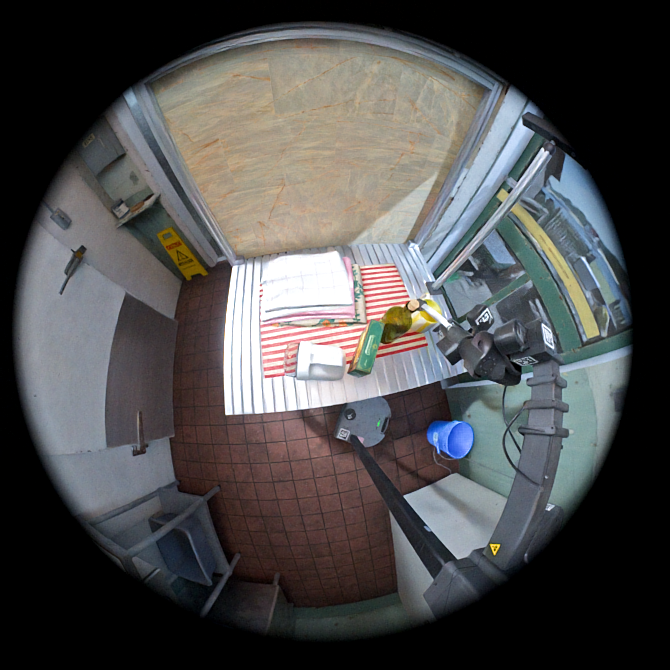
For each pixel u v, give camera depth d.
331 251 0.587
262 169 0.330
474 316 0.257
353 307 0.515
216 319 1.349
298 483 0.924
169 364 1.131
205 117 0.166
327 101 0.191
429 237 0.851
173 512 0.587
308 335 0.516
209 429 1.035
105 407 0.497
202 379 1.168
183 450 0.957
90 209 0.391
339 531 0.778
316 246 0.642
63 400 0.257
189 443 0.983
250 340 0.520
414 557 0.387
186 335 1.297
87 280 0.452
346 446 1.020
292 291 0.539
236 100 0.155
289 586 0.533
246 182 0.354
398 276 0.598
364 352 0.366
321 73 0.129
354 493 0.894
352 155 0.323
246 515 0.808
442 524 0.466
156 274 1.134
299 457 0.992
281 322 0.517
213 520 0.759
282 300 0.532
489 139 0.268
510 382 0.177
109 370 0.581
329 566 0.642
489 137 0.261
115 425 0.525
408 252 0.648
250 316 0.547
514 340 0.147
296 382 0.480
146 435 0.724
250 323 0.539
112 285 0.639
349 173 0.374
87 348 0.453
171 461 0.903
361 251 0.642
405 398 1.126
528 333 0.144
